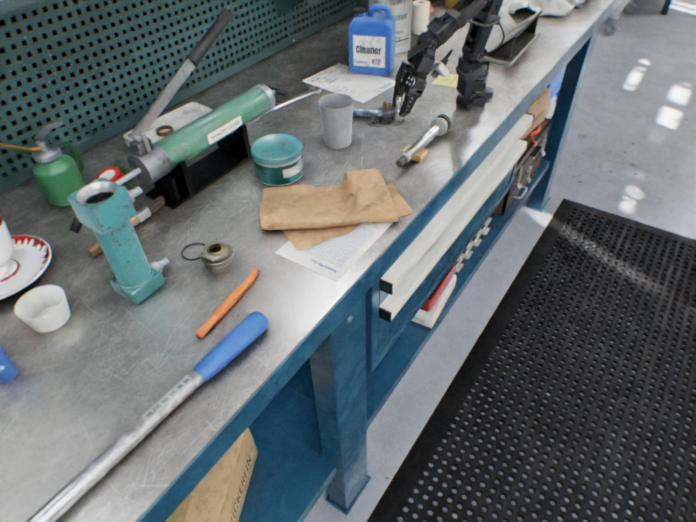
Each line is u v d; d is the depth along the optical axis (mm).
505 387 1652
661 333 1793
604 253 2102
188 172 919
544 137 1971
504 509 1373
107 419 620
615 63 3526
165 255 838
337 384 961
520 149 1426
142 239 870
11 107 938
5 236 758
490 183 1308
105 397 642
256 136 1119
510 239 2198
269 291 771
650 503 1374
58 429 612
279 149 958
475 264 1710
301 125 1150
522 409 1590
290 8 1382
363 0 1599
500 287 1990
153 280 764
